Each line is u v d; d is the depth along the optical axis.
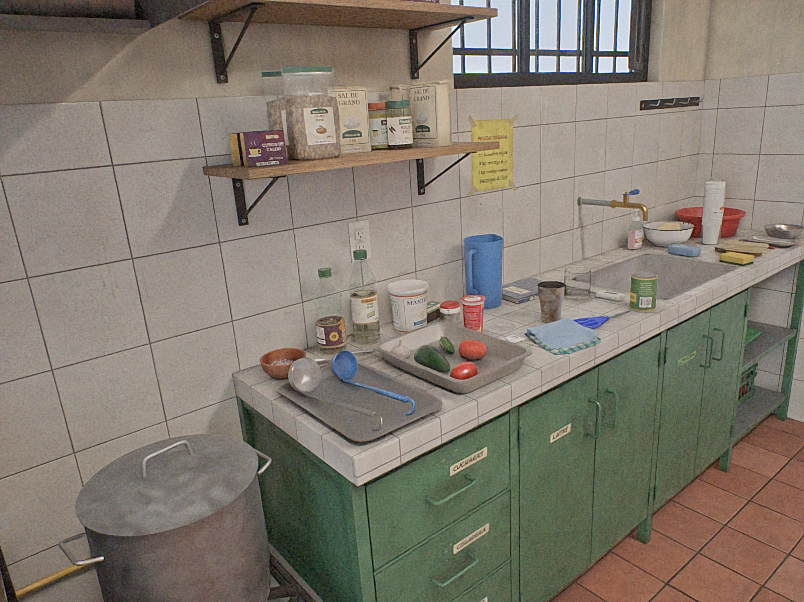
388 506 1.226
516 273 2.171
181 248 1.384
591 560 1.845
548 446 1.558
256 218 1.486
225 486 1.032
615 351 1.630
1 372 1.204
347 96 1.477
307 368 1.414
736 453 2.573
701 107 2.781
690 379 2.032
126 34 1.227
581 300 1.914
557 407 1.550
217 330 1.481
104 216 1.267
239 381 1.497
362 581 1.222
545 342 1.564
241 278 1.493
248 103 1.415
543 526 1.622
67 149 1.199
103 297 1.298
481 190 1.967
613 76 2.398
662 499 2.092
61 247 1.227
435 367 1.427
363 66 1.596
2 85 1.114
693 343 1.993
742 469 2.461
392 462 1.171
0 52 1.103
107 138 1.242
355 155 1.417
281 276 1.564
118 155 1.260
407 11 1.361
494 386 1.361
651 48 2.511
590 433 1.684
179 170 1.346
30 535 1.301
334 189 1.612
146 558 0.953
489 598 1.528
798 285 2.608
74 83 1.186
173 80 1.302
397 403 1.307
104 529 0.950
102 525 0.958
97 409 1.337
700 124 2.807
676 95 2.621
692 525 2.159
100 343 1.313
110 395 1.349
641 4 2.418
